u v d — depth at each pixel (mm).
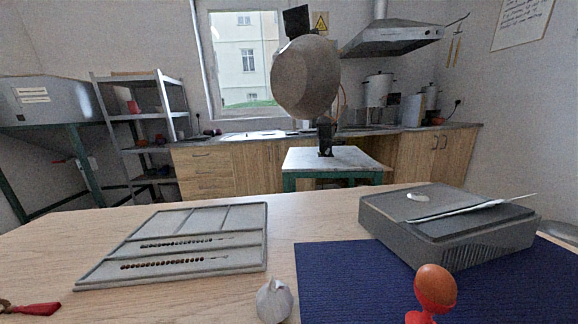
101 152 2103
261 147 1566
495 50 1520
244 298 265
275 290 229
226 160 1579
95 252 375
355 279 279
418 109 1564
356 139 2028
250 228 399
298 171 732
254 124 2130
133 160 2156
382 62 2028
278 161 1615
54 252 383
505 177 1521
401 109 1881
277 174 1652
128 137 2075
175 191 1944
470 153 1727
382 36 1488
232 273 302
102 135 1808
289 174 742
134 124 2038
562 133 1210
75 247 394
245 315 243
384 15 1737
